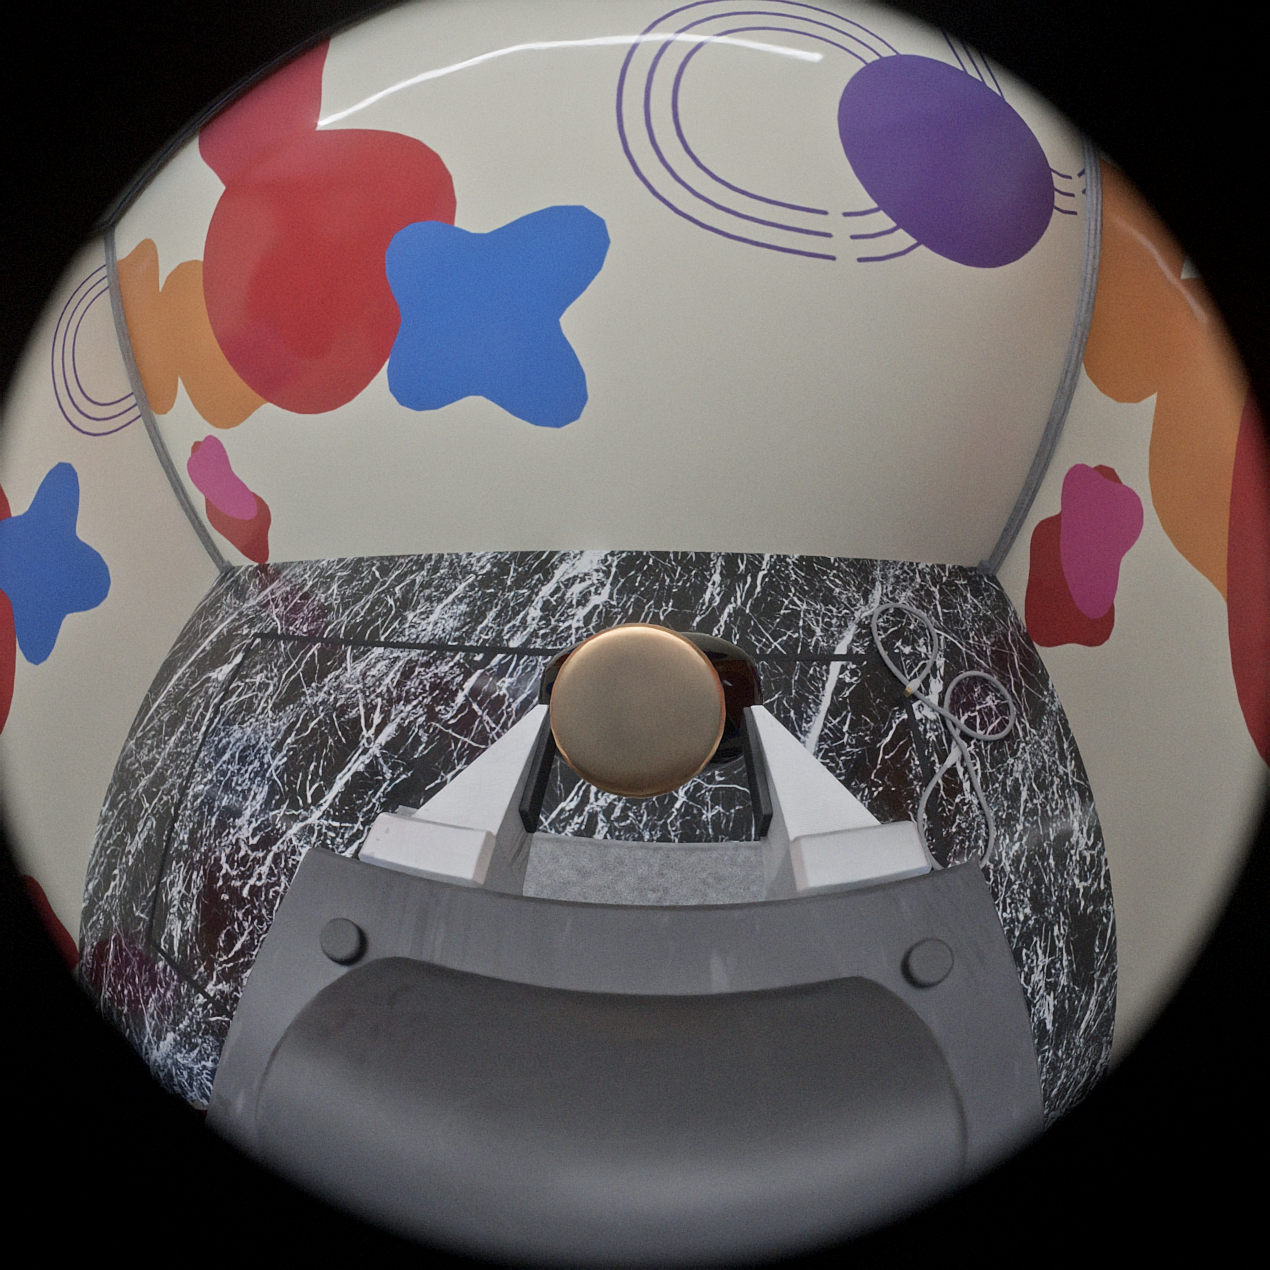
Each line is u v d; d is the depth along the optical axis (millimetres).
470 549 672
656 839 382
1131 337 189
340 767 427
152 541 494
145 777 368
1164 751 208
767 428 503
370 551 680
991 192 200
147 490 460
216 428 475
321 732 457
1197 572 172
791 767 82
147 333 297
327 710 479
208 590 667
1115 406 266
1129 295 156
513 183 292
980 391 407
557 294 395
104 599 375
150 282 228
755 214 312
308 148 190
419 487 587
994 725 424
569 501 602
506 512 618
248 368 412
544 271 374
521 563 650
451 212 311
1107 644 338
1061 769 362
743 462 541
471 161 265
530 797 83
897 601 573
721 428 509
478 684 507
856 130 204
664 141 256
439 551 677
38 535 192
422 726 468
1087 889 244
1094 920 211
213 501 586
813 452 519
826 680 492
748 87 189
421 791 414
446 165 264
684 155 267
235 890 299
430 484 584
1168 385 157
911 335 381
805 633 541
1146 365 183
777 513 594
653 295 394
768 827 79
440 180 277
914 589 588
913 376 418
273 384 441
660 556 648
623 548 658
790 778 79
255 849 341
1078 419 348
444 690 502
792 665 510
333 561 687
